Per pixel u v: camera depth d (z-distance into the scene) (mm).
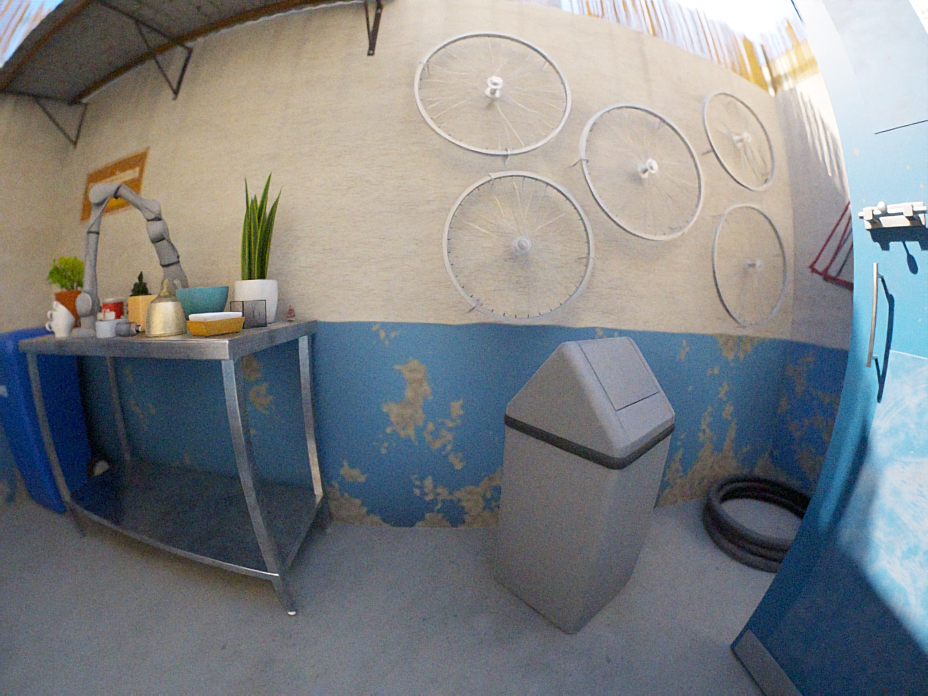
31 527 520
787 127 1079
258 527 702
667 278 1219
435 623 830
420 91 1028
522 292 1186
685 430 1343
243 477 677
